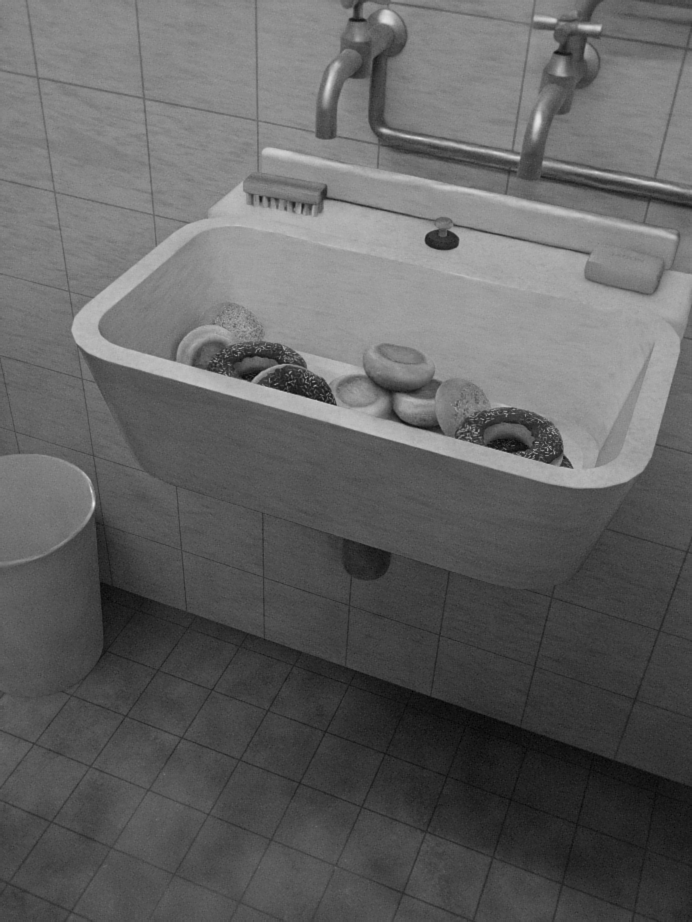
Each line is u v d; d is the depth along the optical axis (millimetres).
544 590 1423
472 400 1009
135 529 1694
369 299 1098
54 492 1625
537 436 952
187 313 1096
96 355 905
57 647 1561
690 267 1075
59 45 1211
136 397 923
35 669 1573
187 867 1407
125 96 1217
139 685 1646
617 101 1006
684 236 1058
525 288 1032
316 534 1533
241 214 1138
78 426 1598
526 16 992
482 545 884
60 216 1363
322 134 962
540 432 955
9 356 1564
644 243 1060
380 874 1411
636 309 1008
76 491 1597
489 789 1523
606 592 1381
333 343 1136
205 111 1188
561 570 898
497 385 1086
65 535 1674
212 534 1626
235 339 1071
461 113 1073
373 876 1408
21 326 1515
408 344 1103
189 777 1518
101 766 1526
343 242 1093
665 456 1221
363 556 1131
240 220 1124
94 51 1198
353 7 961
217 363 1023
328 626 1649
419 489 861
